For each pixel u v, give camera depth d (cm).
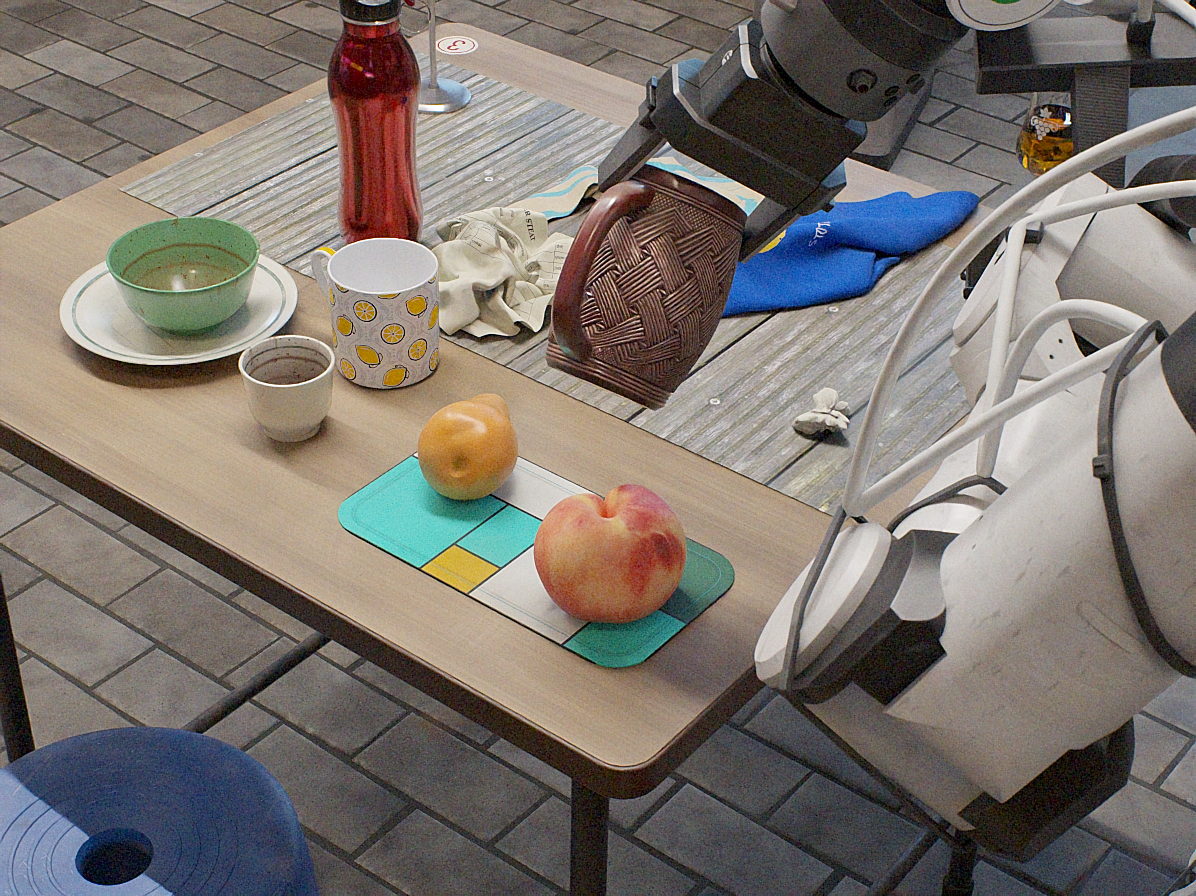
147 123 349.2
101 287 156.1
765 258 158.9
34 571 248.0
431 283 144.9
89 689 231.1
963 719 71.2
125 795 154.9
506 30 384.8
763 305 156.9
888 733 77.0
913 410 146.8
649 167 112.1
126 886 147.5
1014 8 97.4
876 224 163.0
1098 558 66.8
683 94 107.3
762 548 133.3
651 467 140.6
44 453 141.3
